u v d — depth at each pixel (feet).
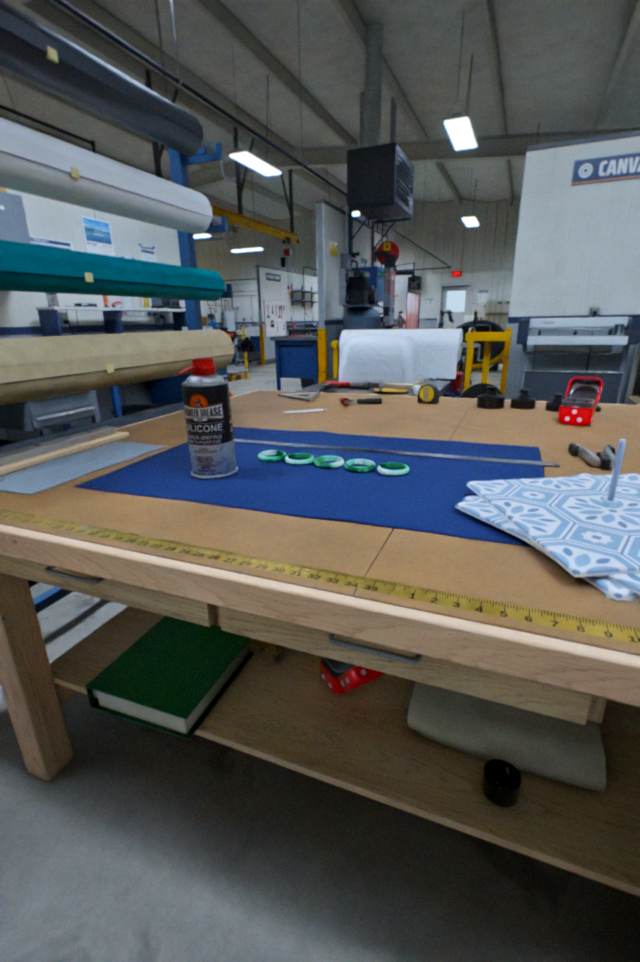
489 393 5.580
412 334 13.130
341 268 20.562
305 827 3.567
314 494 2.928
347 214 20.505
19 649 3.570
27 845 3.482
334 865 3.315
